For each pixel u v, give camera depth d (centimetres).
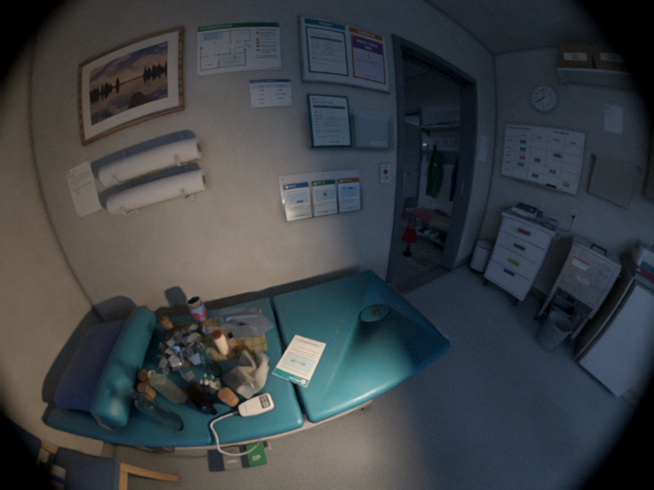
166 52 45.1
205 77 59.8
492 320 123.5
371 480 48.2
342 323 80.7
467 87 115.0
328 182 103.6
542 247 97.7
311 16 58.2
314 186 101.6
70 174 45.0
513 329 107.7
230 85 66.1
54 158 35.8
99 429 21.7
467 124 132.8
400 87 91.8
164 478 31.6
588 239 69.7
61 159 38.9
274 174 92.6
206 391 50.0
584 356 45.4
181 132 67.1
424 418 73.0
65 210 49.0
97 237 64.4
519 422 46.7
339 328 78.3
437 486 36.9
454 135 197.3
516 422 47.8
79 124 38.5
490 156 153.2
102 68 32.1
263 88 71.9
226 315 86.2
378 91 90.2
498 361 89.2
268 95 74.3
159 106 56.5
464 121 134.5
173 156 61.5
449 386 86.4
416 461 52.3
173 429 34.4
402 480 45.1
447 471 42.2
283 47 64.9
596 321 48.1
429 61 92.0
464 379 87.3
